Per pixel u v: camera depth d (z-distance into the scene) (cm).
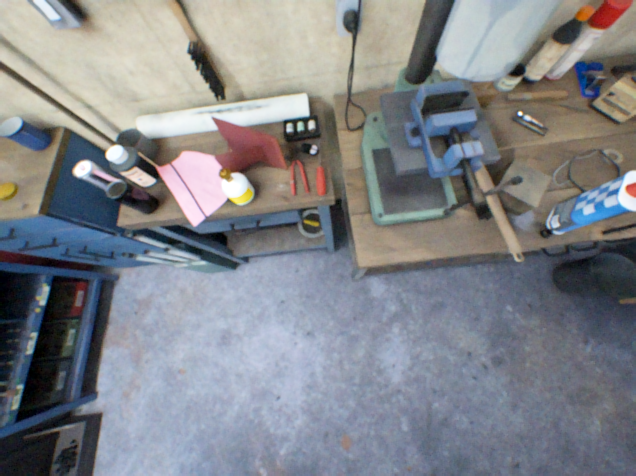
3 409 98.7
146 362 138.9
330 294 144.5
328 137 101.5
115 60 62.6
